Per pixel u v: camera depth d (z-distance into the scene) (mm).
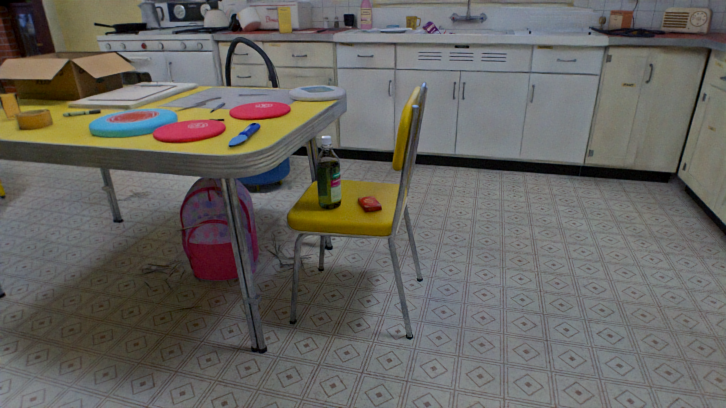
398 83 3011
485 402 1369
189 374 1491
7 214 2647
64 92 1890
